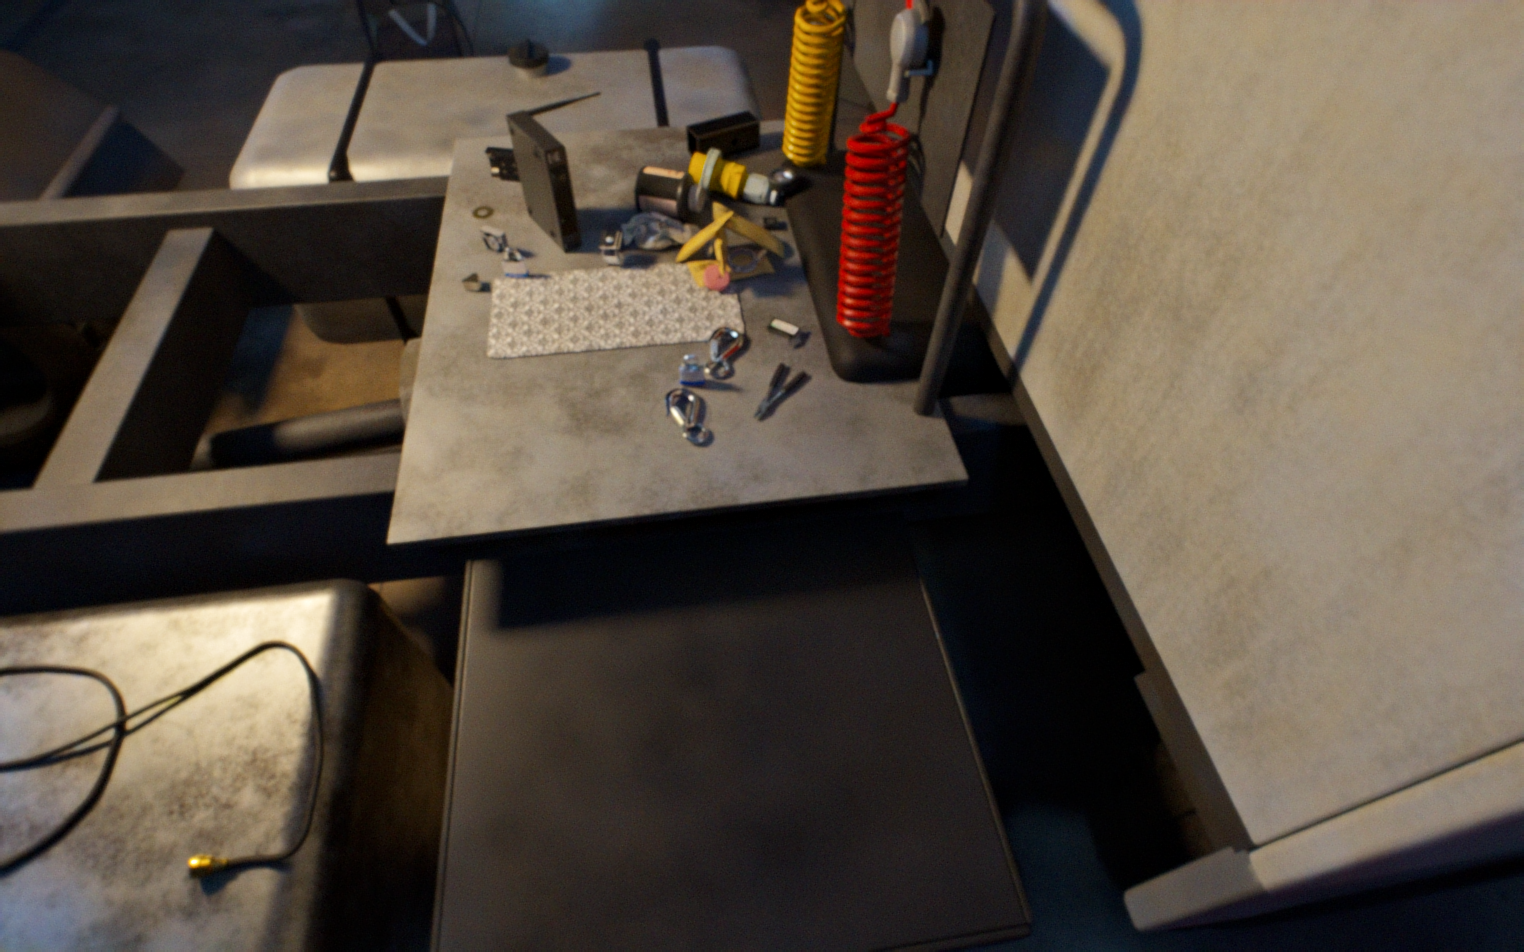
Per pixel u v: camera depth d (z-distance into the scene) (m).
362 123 1.839
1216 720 0.782
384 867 1.070
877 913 0.932
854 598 1.194
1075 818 1.815
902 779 1.028
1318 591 0.637
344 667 1.062
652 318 1.369
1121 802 1.530
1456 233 0.497
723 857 0.966
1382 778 0.596
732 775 1.028
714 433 1.211
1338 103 0.571
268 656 1.055
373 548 1.262
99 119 2.022
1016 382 1.148
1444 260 0.506
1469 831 0.539
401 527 1.092
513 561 1.223
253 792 0.946
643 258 1.478
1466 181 0.487
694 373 1.248
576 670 1.114
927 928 0.923
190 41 4.166
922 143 1.054
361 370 2.672
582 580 1.204
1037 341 1.070
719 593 1.195
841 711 1.084
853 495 1.154
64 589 1.226
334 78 1.972
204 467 1.609
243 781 0.954
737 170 1.541
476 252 1.480
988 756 1.900
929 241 1.445
